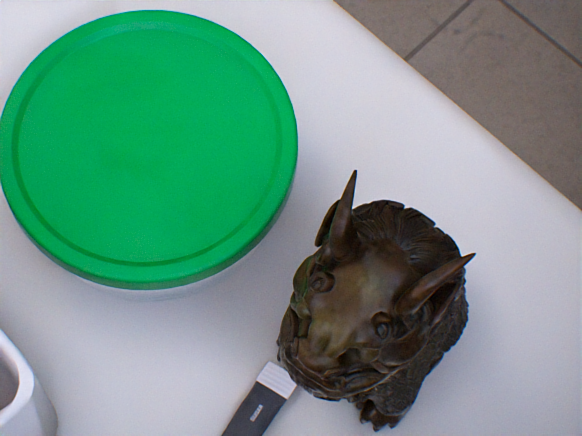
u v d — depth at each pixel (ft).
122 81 1.603
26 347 1.628
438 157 1.695
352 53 1.748
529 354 1.607
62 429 1.593
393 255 1.360
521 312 1.624
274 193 1.543
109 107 1.592
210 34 1.614
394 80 1.733
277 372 1.594
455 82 4.411
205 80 1.600
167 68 1.607
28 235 1.545
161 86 1.599
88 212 1.548
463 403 1.589
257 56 1.602
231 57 1.609
